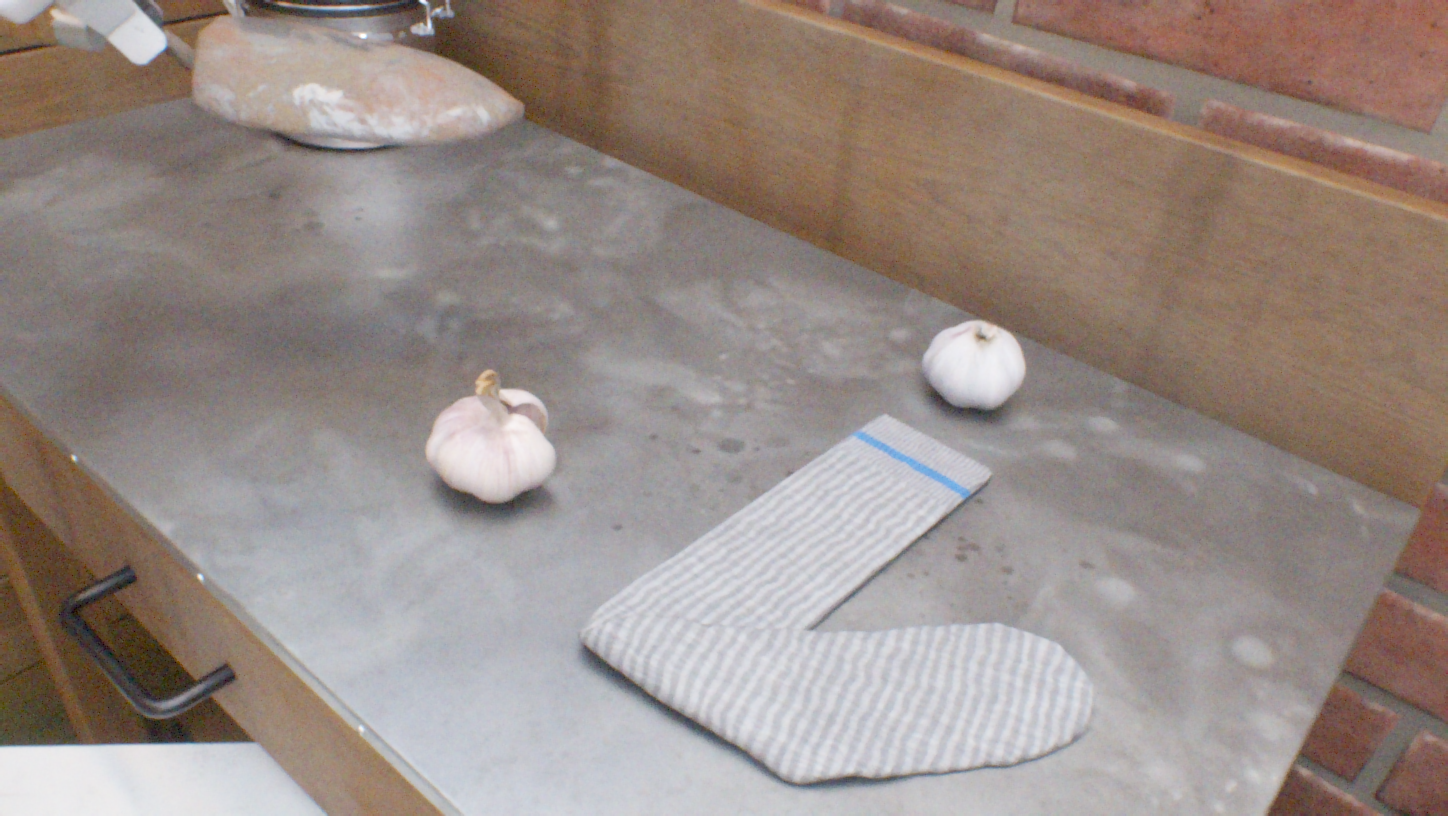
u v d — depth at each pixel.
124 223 0.678
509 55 0.845
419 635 0.428
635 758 0.390
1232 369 0.575
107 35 0.468
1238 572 0.493
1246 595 0.481
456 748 0.387
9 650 1.082
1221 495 0.538
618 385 0.576
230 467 0.500
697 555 0.469
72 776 0.542
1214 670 0.444
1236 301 0.559
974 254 0.648
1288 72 0.530
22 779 0.538
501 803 0.371
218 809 0.533
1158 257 0.576
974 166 0.624
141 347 0.572
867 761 0.387
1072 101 0.572
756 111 0.710
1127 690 0.432
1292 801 0.697
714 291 0.664
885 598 0.463
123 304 0.604
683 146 0.765
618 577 0.462
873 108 0.652
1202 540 0.509
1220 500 0.535
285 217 0.700
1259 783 0.401
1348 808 0.673
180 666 1.256
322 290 0.631
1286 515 0.529
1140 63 0.575
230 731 1.054
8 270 0.624
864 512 0.500
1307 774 0.684
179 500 0.480
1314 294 0.533
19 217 0.674
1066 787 0.393
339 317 0.609
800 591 0.456
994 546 0.495
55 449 0.526
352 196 0.731
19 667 1.098
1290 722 0.425
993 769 0.397
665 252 0.700
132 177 0.730
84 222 0.675
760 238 0.725
